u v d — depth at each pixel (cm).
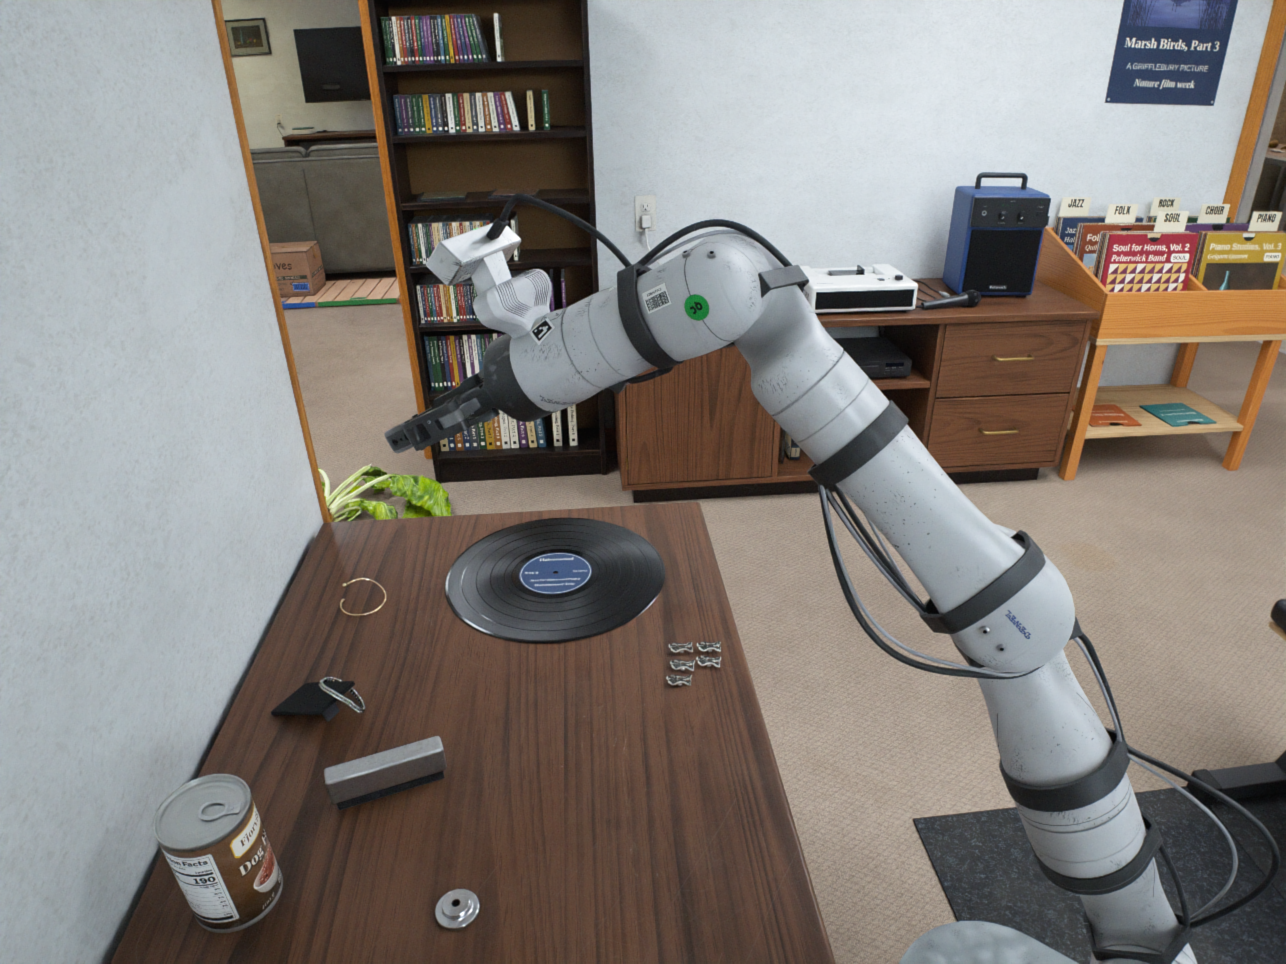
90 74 70.1
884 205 275.0
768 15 244.3
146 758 74.4
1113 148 272.2
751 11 243.4
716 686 91.9
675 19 242.6
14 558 58.3
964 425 264.4
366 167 510.2
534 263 252.4
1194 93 265.2
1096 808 61.0
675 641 99.0
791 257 280.6
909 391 273.7
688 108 255.0
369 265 538.8
